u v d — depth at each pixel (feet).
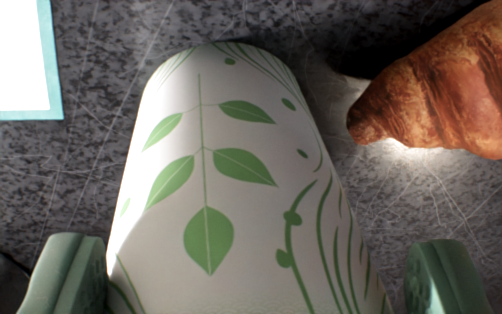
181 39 0.609
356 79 0.667
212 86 0.549
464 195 0.824
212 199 0.431
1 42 0.581
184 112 0.527
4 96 0.629
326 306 0.367
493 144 0.601
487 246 0.918
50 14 0.568
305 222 0.425
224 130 0.495
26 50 0.592
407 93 0.588
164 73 0.605
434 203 0.828
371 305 0.394
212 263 0.384
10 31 0.574
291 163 0.478
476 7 0.612
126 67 0.626
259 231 0.406
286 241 0.403
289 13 0.601
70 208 0.764
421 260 0.393
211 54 0.596
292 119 0.538
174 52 0.619
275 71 0.601
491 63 0.548
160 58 0.623
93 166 0.717
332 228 0.437
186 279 0.379
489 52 0.547
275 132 0.505
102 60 0.616
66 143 0.688
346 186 0.785
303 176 0.471
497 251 0.932
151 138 0.526
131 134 0.689
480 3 0.609
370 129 0.617
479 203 0.840
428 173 0.784
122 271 0.421
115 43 0.604
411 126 0.600
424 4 0.606
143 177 0.489
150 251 0.413
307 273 0.385
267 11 0.597
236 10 0.593
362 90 0.678
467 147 0.617
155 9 0.582
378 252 0.893
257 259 0.386
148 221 0.439
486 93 0.562
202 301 0.362
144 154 0.516
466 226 0.874
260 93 0.548
